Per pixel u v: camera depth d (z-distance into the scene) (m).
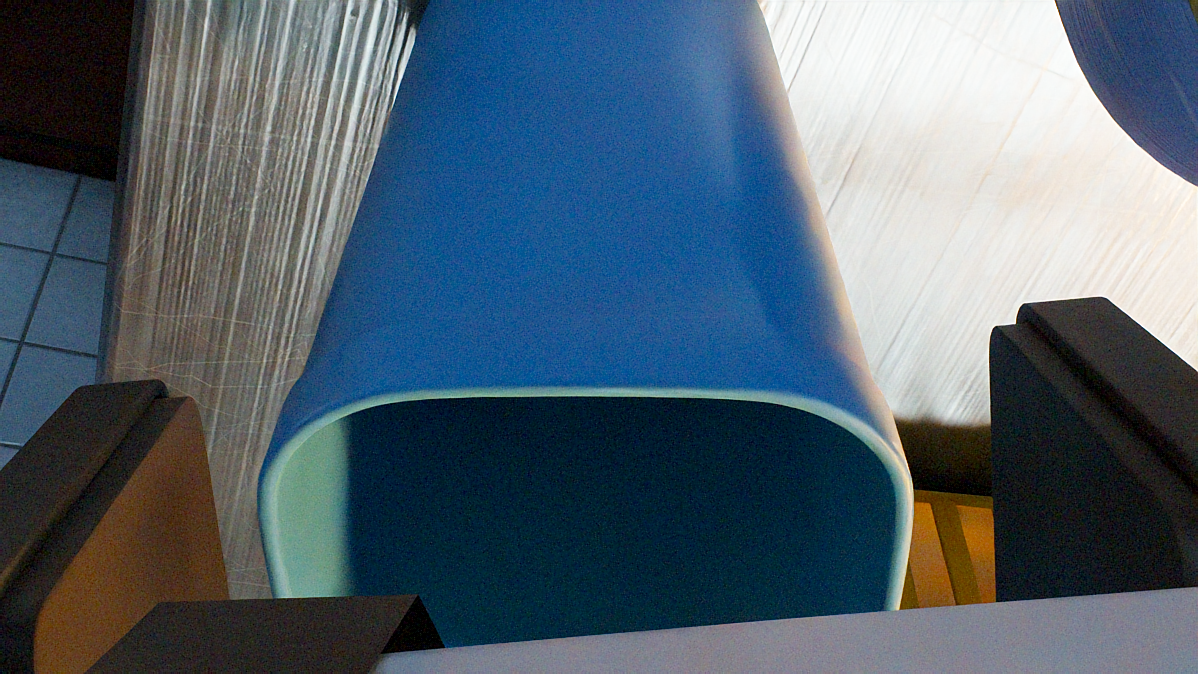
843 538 0.195
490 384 0.155
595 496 0.223
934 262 0.277
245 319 0.287
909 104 0.255
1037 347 0.106
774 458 0.217
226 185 0.267
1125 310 0.284
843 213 0.270
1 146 1.399
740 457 0.222
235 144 0.262
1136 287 0.280
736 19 0.217
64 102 1.368
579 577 0.214
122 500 0.095
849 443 0.189
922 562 0.325
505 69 0.198
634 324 0.161
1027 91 0.253
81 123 1.382
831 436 0.200
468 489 0.221
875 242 0.274
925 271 0.278
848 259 0.277
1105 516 0.090
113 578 0.092
